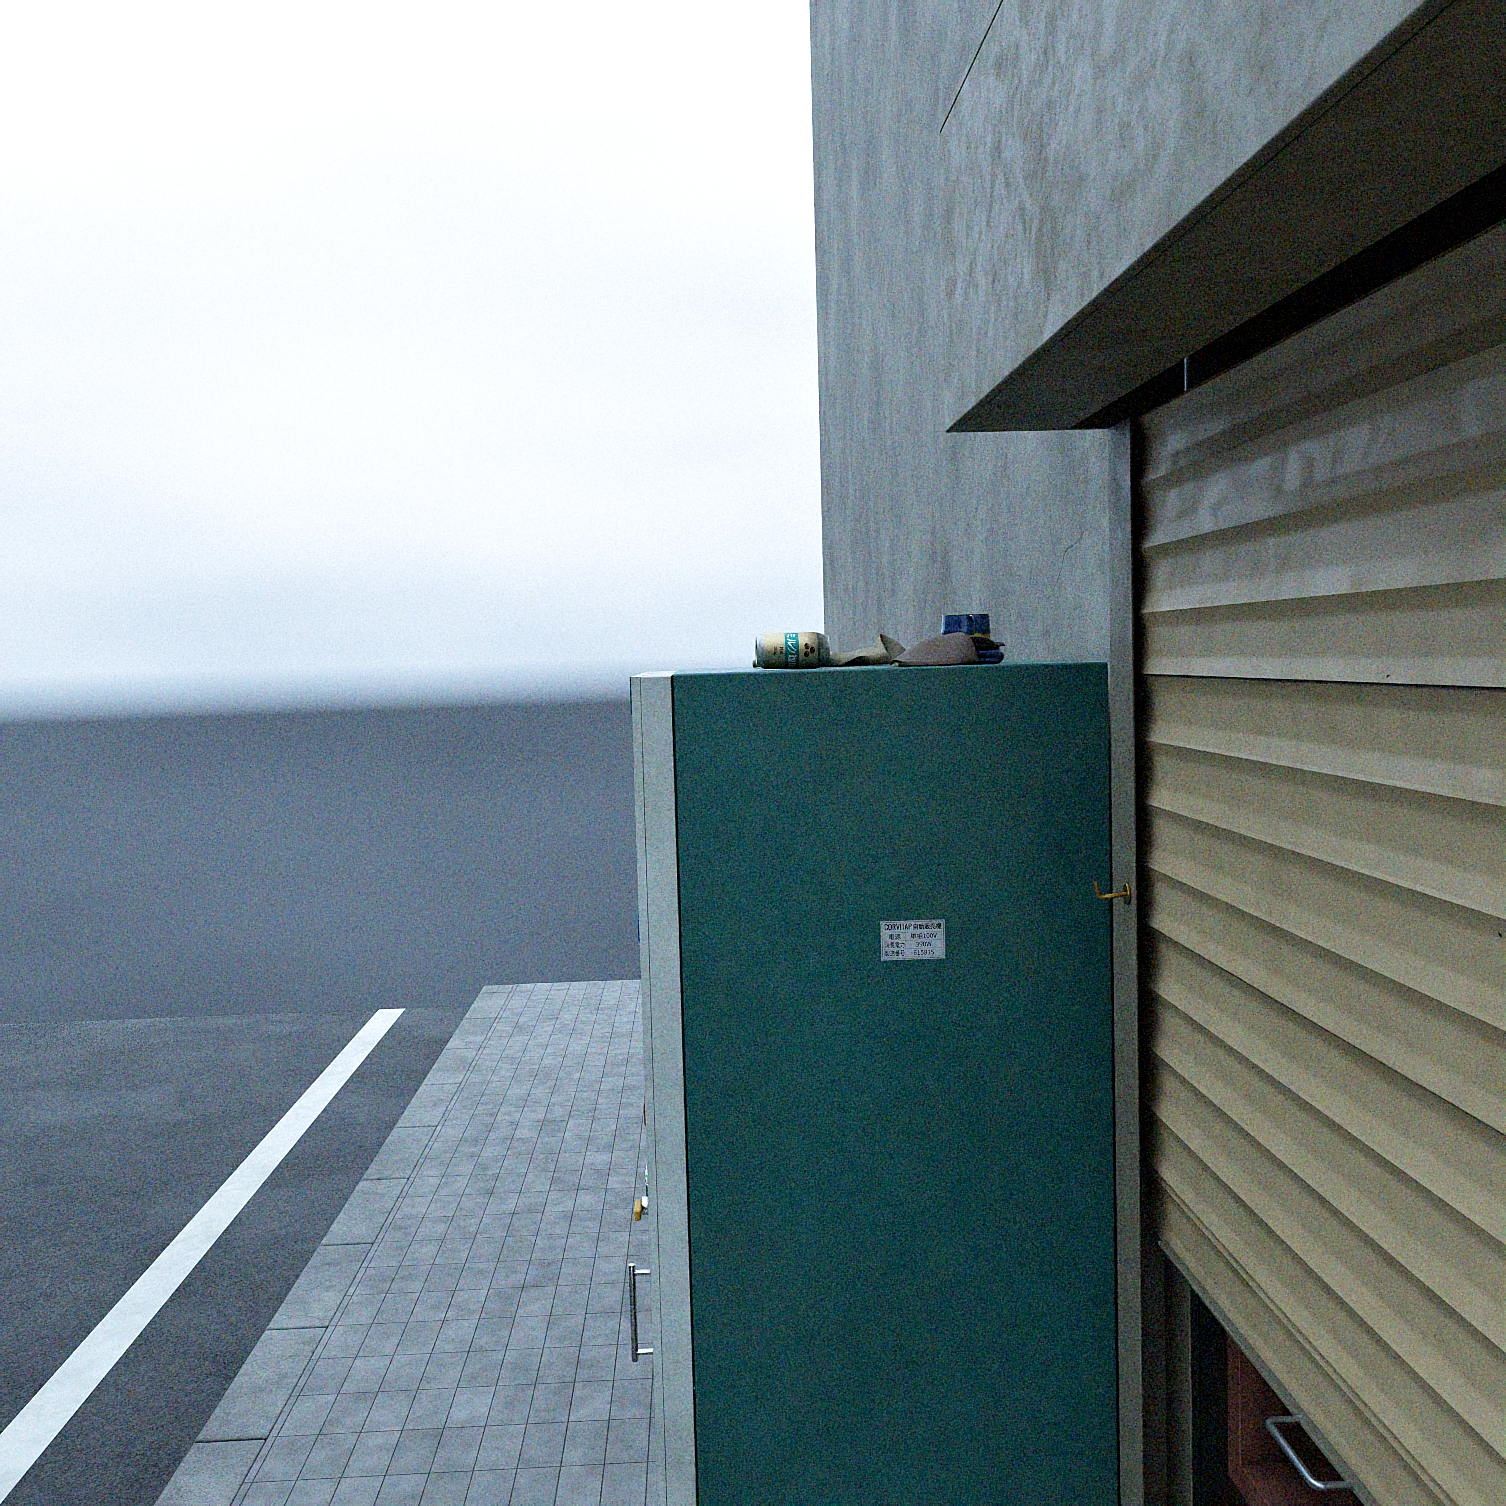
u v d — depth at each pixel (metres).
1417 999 1.136
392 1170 5.499
